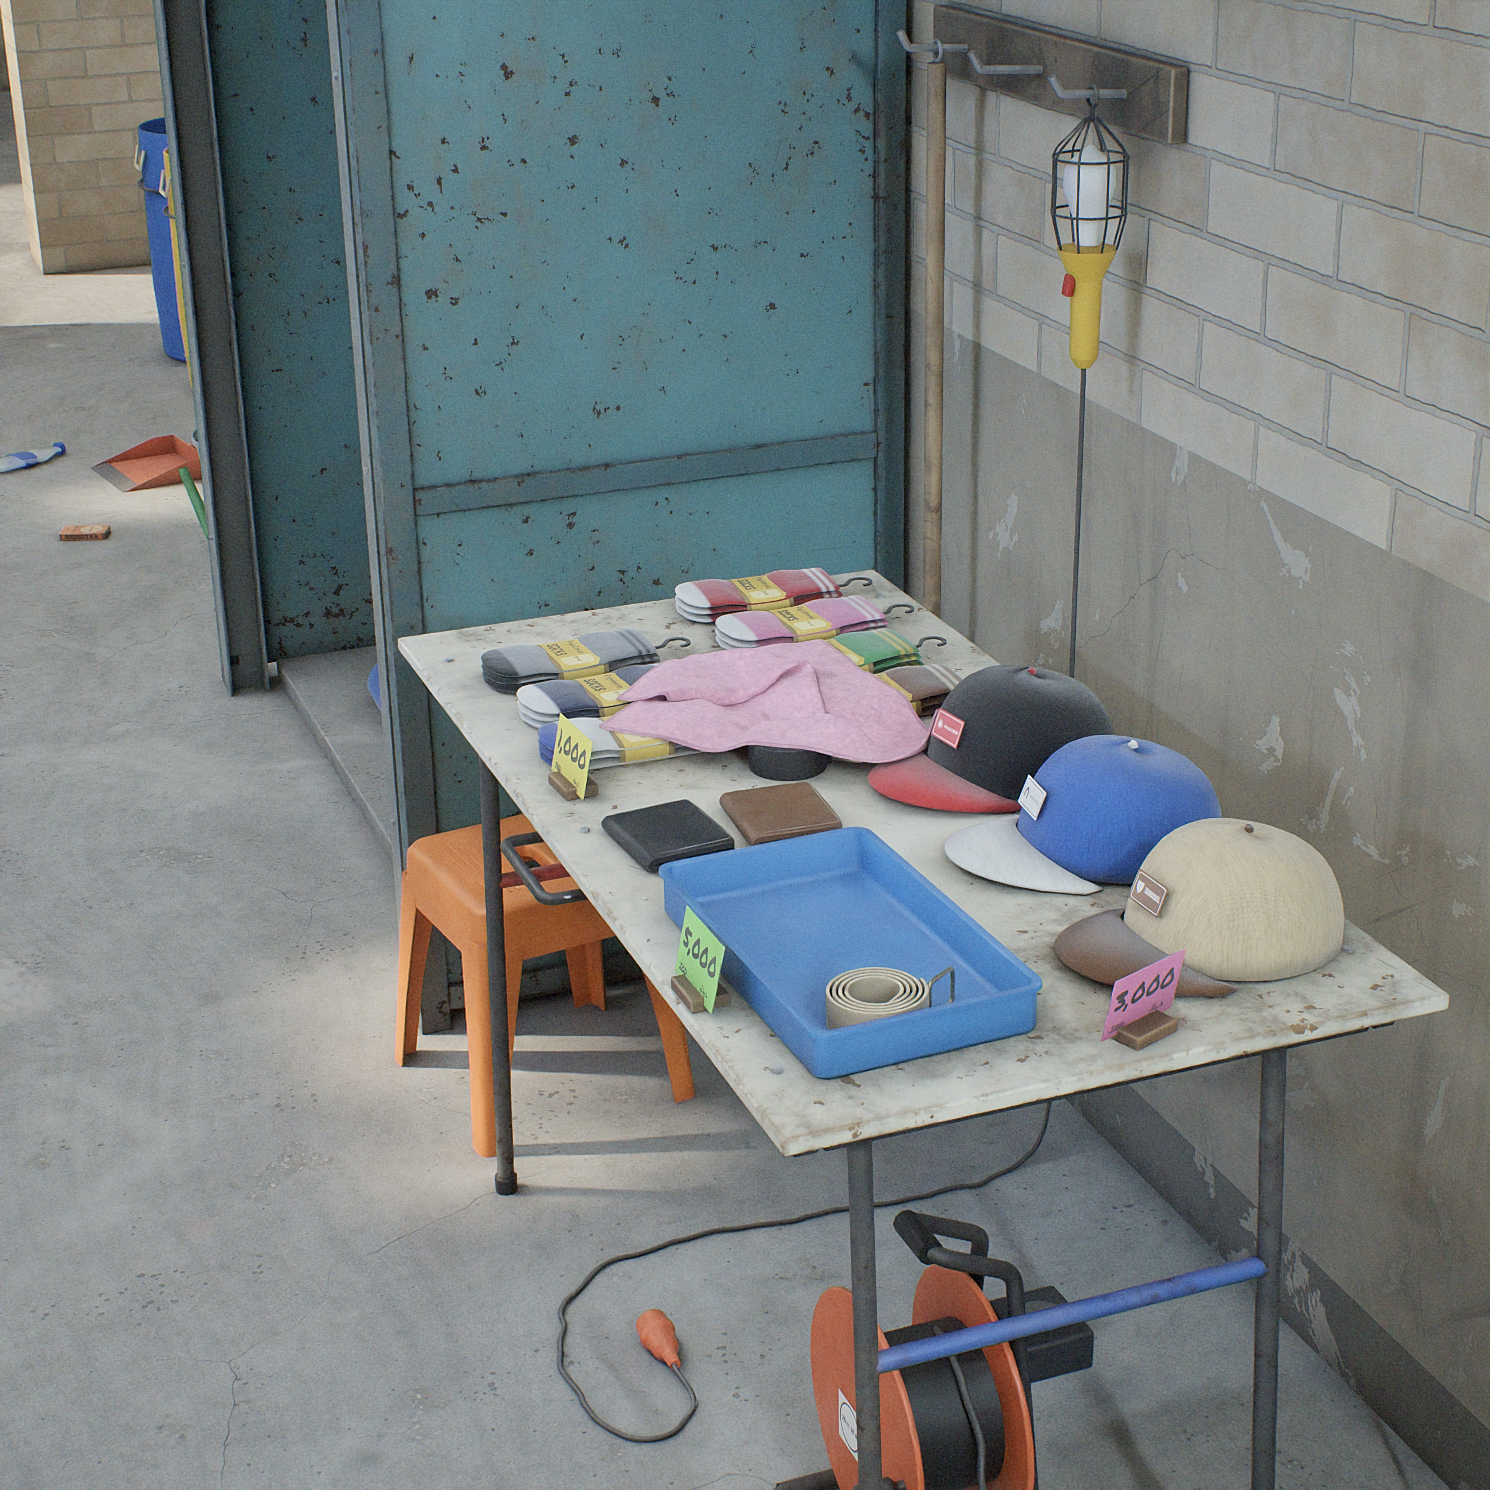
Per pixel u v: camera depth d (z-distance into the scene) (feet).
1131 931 7.377
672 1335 9.646
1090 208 9.425
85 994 12.419
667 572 11.648
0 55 38.482
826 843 7.861
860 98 11.183
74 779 14.809
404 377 10.856
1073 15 9.802
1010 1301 8.280
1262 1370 7.748
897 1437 8.128
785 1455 9.159
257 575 15.731
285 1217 10.613
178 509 19.479
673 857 7.973
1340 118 8.283
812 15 10.974
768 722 8.740
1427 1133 8.721
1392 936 8.735
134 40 26.502
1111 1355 9.660
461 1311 9.989
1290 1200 9.655
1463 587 8.056
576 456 11.293
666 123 10.911
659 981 7.342
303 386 15.651
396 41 10.388
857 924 7.599
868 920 7.622
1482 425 7.840
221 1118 11.342
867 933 7.545
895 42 11.116
